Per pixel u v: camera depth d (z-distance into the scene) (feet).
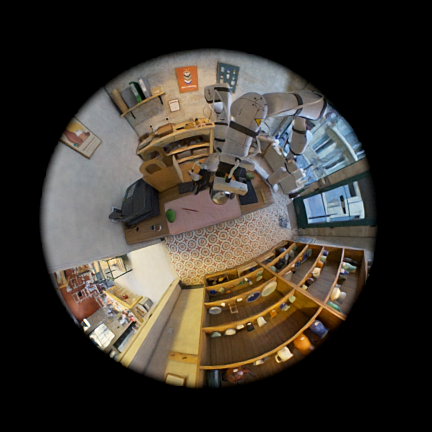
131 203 1.308
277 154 3.813
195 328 1.053
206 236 4.788
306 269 1.442
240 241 4.756
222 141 0.934
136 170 2.661
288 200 5.054
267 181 1.841
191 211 1.864
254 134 0.315
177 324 1.163
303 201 3.679
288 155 0.753
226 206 1.877
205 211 1.864
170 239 4.760
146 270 4.476
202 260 4.646
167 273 4.511
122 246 1.538
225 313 1.701
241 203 1.882
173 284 3.773
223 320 1.348
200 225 1.841
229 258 4.656
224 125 0.631
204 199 1.891
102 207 0.934
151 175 1.170
